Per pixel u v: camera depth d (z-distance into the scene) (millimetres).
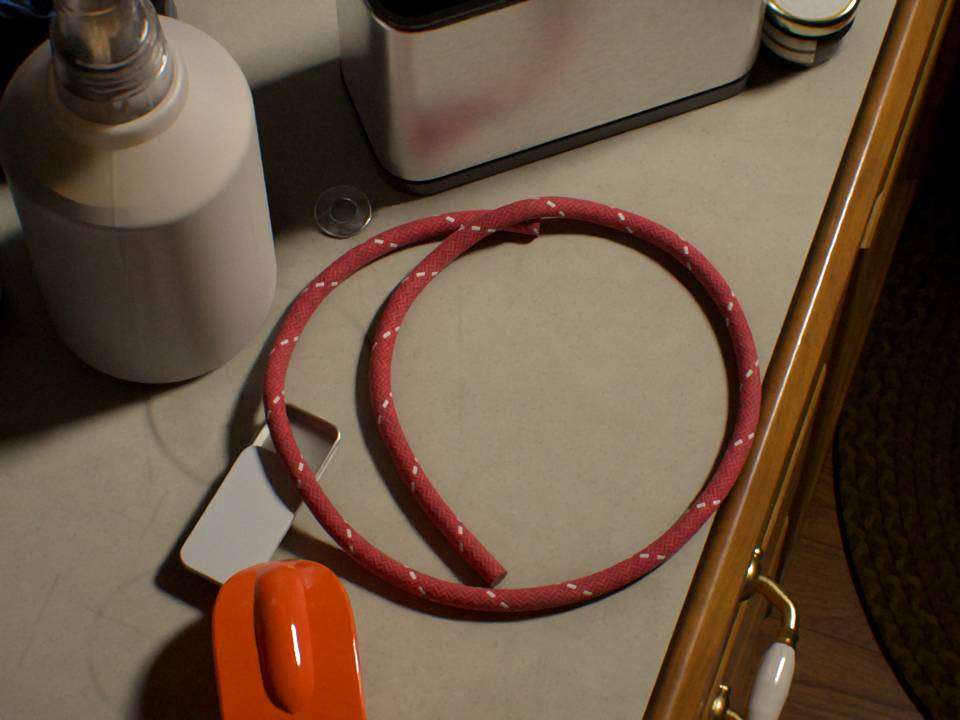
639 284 1133
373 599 1067
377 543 1078
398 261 1137
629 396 1109
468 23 1046
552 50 1087
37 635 1059
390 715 1045
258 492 1075
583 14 1072
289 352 1107
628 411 1105
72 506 1085
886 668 2024
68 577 1071
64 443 1098
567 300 1129
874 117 1172
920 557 2057
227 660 1016
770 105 1174
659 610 1065
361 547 1065
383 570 1063
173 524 1082
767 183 1156
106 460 1095
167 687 1050
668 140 1165
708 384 1111
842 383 1931
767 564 1454
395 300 1118
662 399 1108
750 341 1111
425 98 1084
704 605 1067
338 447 1098
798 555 2066
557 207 1133
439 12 1039
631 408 1106
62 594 1068
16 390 1109
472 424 1102
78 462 1094
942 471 2090
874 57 1186
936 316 2153
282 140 1165
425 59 1058
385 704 1047
